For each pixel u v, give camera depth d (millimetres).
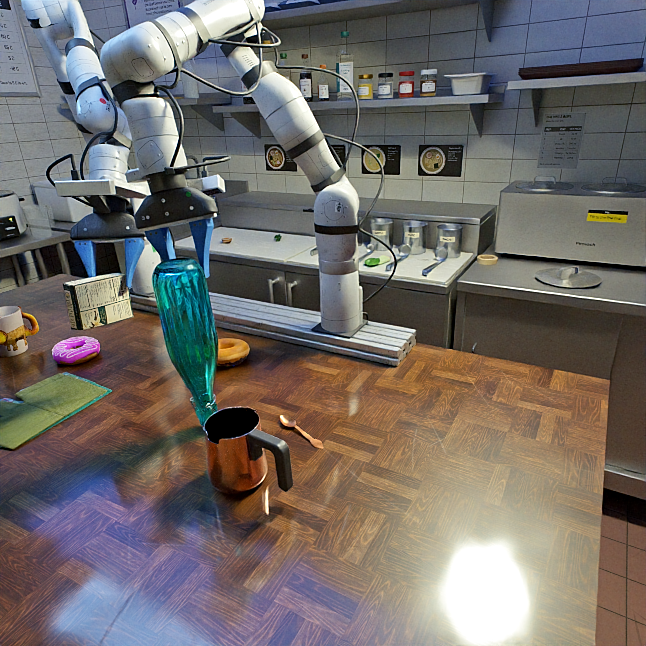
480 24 2039
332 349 1160
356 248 1090
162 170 759
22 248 2494
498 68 2063
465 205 2275
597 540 652
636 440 1715
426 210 2209
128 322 1375
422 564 626
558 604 573
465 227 2064
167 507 732
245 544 664
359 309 1173
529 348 1759
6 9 2789
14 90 2884
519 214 1894
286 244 2315
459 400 959
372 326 1193
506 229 1938
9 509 743
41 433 914
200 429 904
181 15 813
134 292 1462
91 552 664
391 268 1923
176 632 559
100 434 903
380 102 2070
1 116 2852
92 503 746
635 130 1915
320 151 1051
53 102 3087
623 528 1813
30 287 1683
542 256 1910
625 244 1759
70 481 792
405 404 953
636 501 1929
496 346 1818
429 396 976
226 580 616
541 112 2044
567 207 1805
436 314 1815
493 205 2258
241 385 1041
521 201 1874
